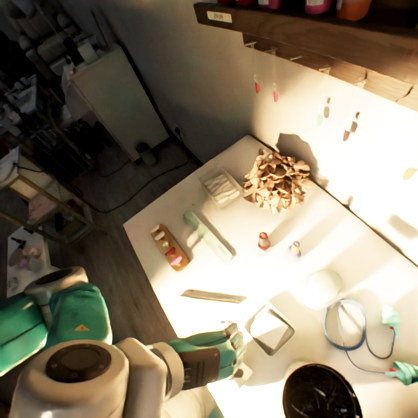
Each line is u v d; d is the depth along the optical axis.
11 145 1.474
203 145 1.239
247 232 0.500
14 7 2.684
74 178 2.116
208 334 0.184
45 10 2.872
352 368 0.319
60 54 2.905
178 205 0.587
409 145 0.261
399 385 0.294
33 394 0.084
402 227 0.355
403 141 0.265
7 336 0.187
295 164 0.495
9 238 1.406
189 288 0.466
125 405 0.117
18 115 1.356
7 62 2.862
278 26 0.209
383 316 0.333
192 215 0.554
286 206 0.464
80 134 2.389
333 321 0.364
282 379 0.337
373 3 0.192
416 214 0.313
